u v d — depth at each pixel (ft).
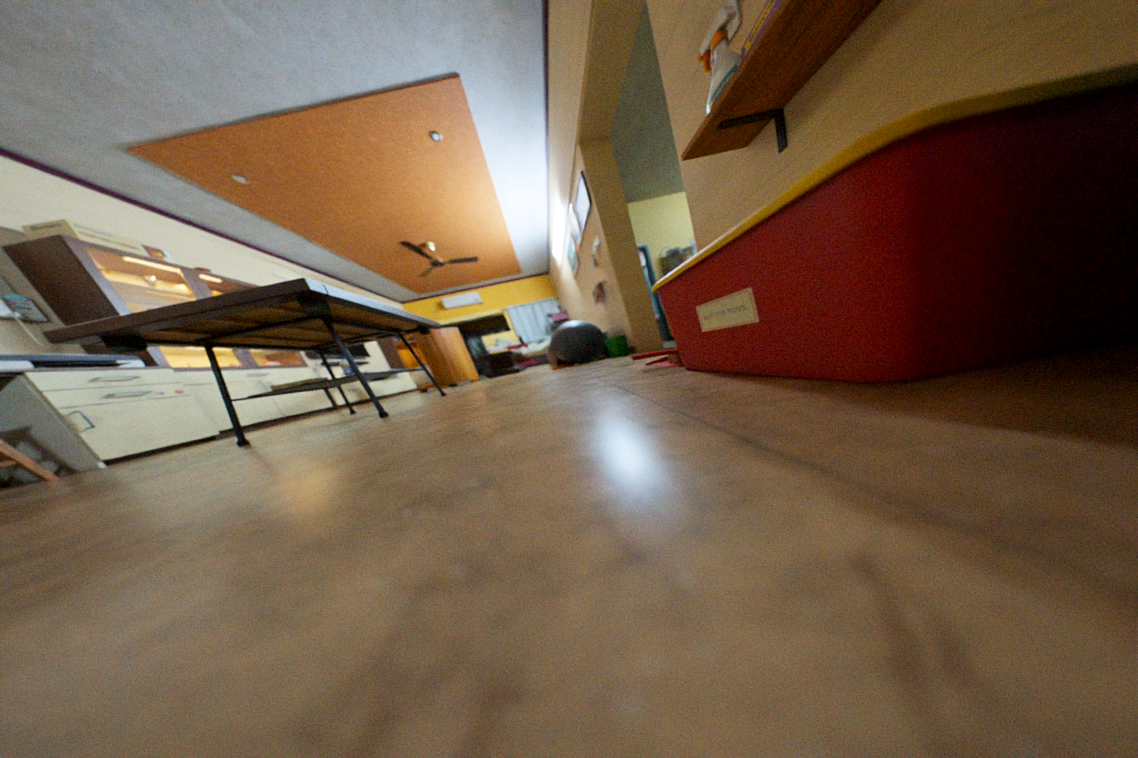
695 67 2.273
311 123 5.605
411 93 5.415
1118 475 0.331
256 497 0.960
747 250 1.052
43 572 0.683
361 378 3.017
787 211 0.853
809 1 1.175
